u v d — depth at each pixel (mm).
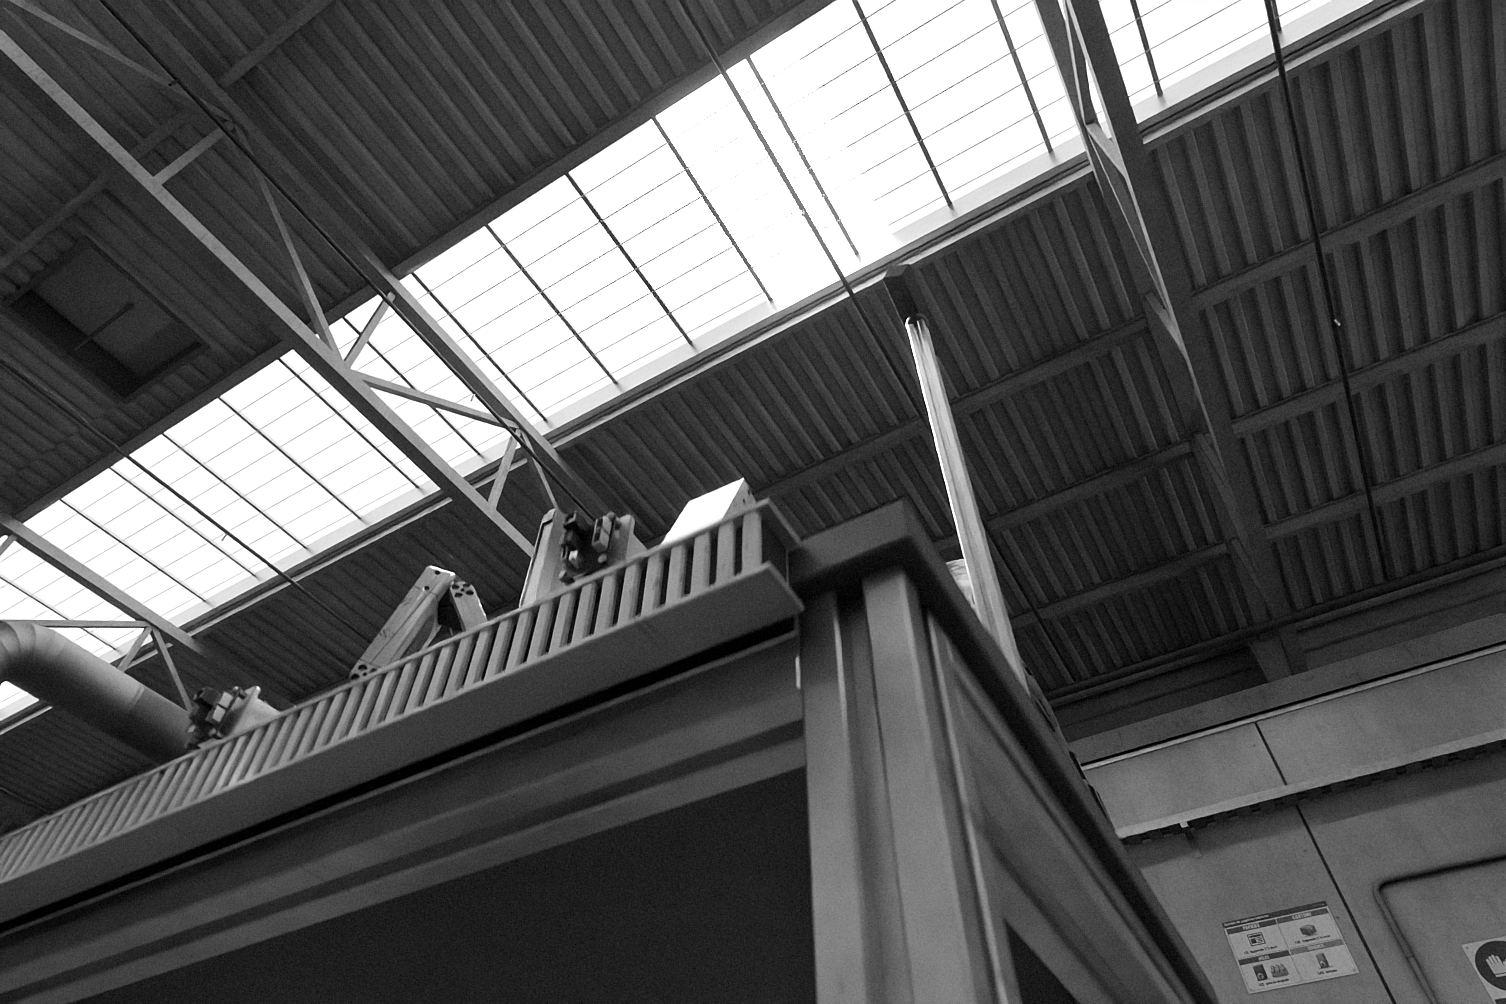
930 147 9046
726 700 387
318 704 488
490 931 623
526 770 425
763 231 9629
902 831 303
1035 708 494
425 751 450
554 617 430
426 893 588
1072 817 523
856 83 8657
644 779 425
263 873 481
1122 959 532
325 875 473
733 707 382
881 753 330
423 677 450
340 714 474
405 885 479
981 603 755
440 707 426
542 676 411
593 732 418
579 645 397
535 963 657
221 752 509
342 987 687
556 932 624
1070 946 531
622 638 394
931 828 298
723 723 385
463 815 434
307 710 490
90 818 541
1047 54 8481
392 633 758
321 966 662
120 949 533
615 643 396
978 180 9259
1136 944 547
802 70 8584
